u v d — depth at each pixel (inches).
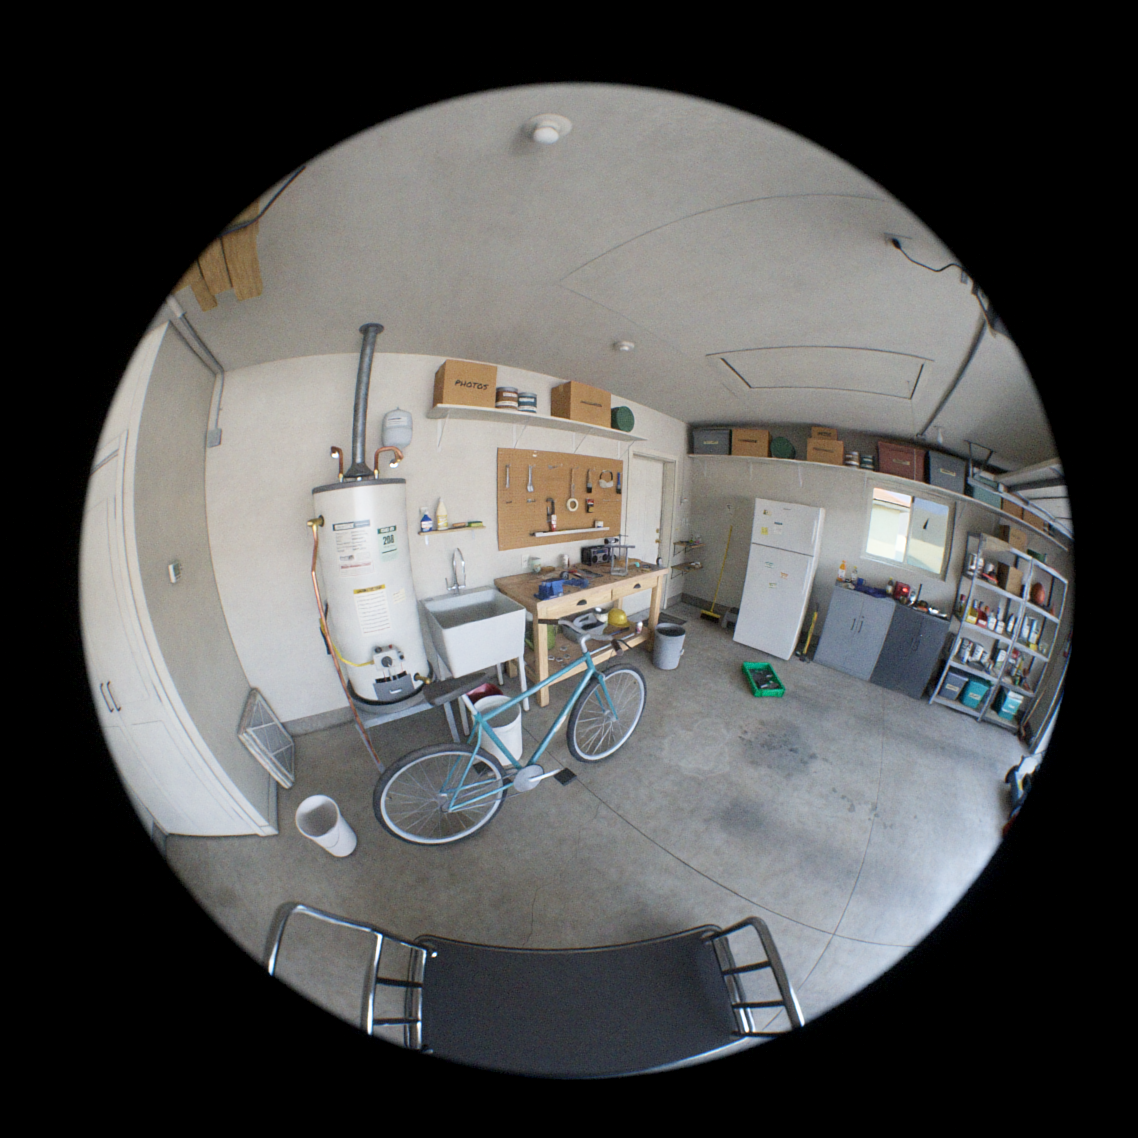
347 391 50.87
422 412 65.82
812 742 63.57
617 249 26.33
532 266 30.95
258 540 45.13
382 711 53.92
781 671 101.38
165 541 16.34
